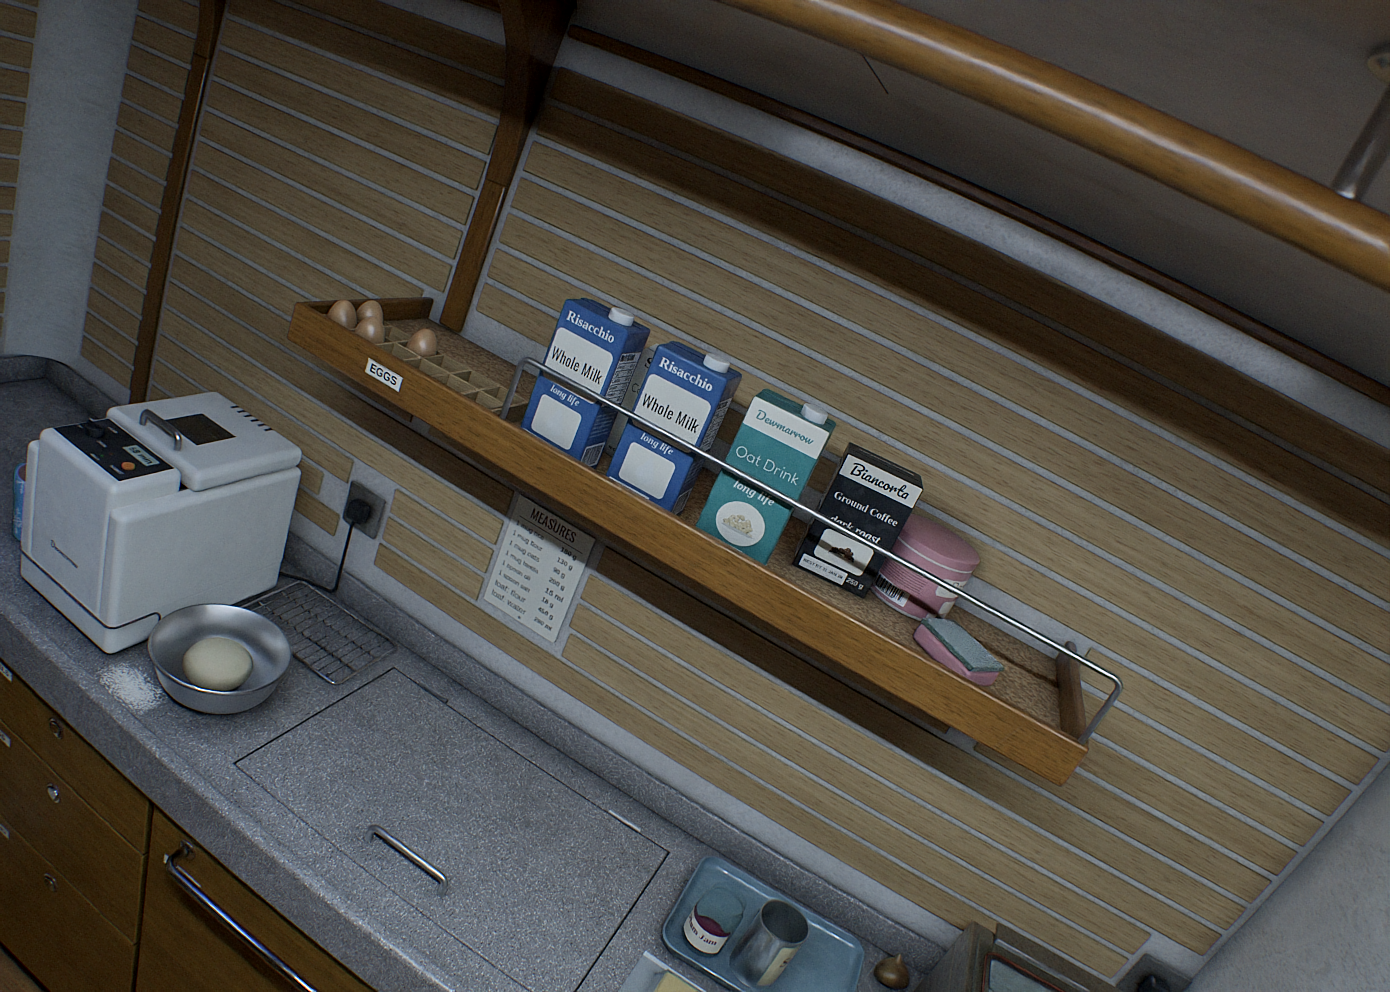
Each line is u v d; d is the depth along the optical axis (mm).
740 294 1178
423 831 1178
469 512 1425
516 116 1216
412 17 1270
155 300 1604
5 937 1440
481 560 1437
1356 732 996
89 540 1133
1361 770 1002
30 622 1149
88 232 1660
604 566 1351
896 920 1304
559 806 1335
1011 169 1002
